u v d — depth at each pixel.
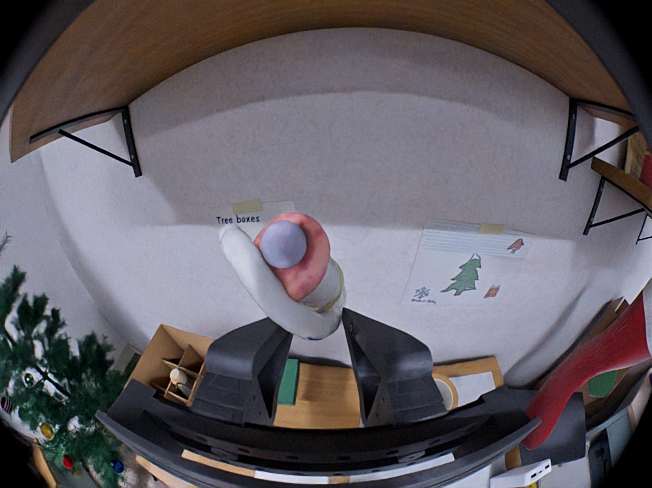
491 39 0.078
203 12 0.065
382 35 0.125
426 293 0.283
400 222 0.231
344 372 0.384
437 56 0.126
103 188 0.262
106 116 0.158
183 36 0.084
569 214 0.163
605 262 0.168
